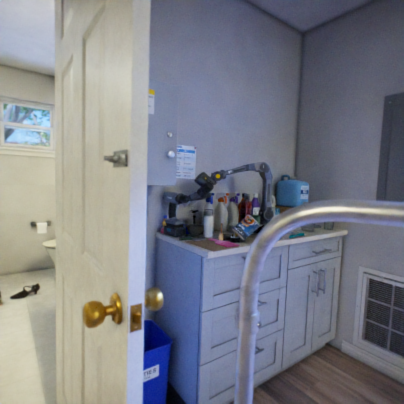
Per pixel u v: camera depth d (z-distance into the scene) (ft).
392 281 5.672
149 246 5.140
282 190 6.834
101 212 2.248
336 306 6.423
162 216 5.248
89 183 2.495
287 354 5.418
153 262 5.218
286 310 5.275
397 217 1.152
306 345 5.799
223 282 4.280
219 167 5.970
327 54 6.722
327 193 6.785
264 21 6.391
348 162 6.361
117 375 1.946
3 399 4.787
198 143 5.593
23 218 10.860
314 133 7.038
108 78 1.998
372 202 1.221
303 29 7.071
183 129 5.358
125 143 1.744
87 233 2.585
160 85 4.099
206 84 5.585
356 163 6.218
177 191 5.397
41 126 11.116
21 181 10.717
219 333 4.322
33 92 10.699
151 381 4.305
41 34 7.792
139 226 1.761
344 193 6.448
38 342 6.445
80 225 2.804
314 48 6.997
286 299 5.245
